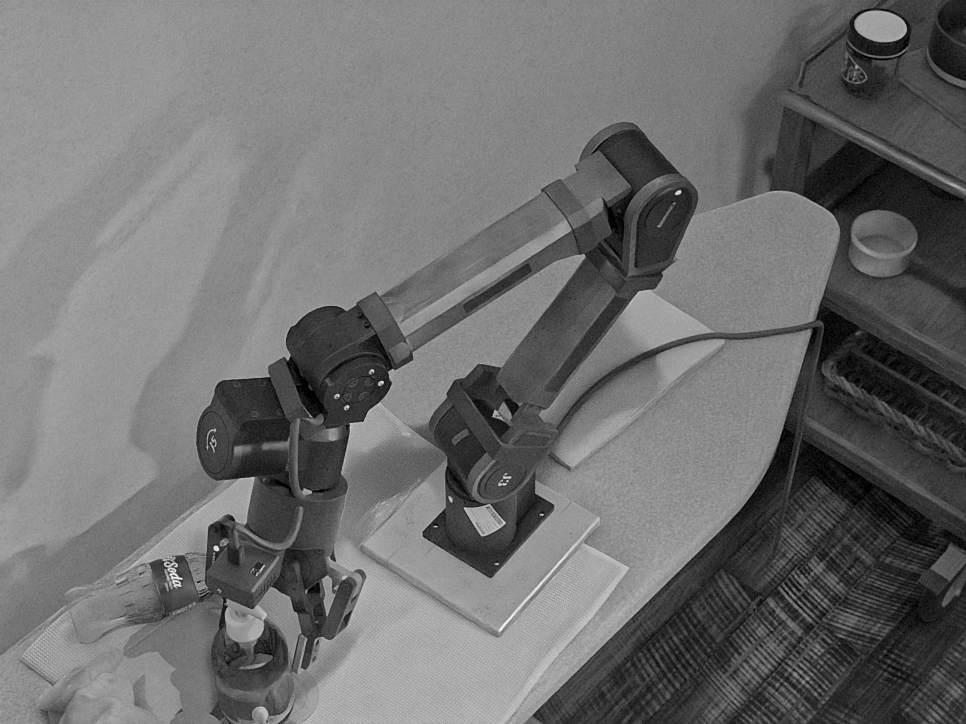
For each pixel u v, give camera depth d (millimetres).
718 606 2647
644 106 2104
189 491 1783
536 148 1961
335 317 1364
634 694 2544
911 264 2473
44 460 1579
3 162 1354
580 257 1897
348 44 1606
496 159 1907
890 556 2710
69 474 1618
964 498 2546
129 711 1420
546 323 1485
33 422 1540
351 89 1644
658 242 1402
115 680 1446
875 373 2672
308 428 1353
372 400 1369
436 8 1681
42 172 1391
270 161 1607
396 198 1797
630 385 1758
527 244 1364
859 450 2577
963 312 2410
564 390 1751
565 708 2528
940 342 2372
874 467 2561
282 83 1562
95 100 1395
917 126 2197
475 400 1544
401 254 1859
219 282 1642
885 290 2438
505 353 1803
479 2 1731
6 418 1510
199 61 1465
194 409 1716
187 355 1662
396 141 1744
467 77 1782
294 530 1389
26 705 1523
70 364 1538
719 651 2594
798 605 2649
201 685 1533
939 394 2664
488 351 1804
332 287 1791
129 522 1730
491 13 1756
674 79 2127
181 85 1463
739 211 1947
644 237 1389
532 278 1876
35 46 1318
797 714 2523
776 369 1789
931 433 2552
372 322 1347
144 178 1487
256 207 1626
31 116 1351
